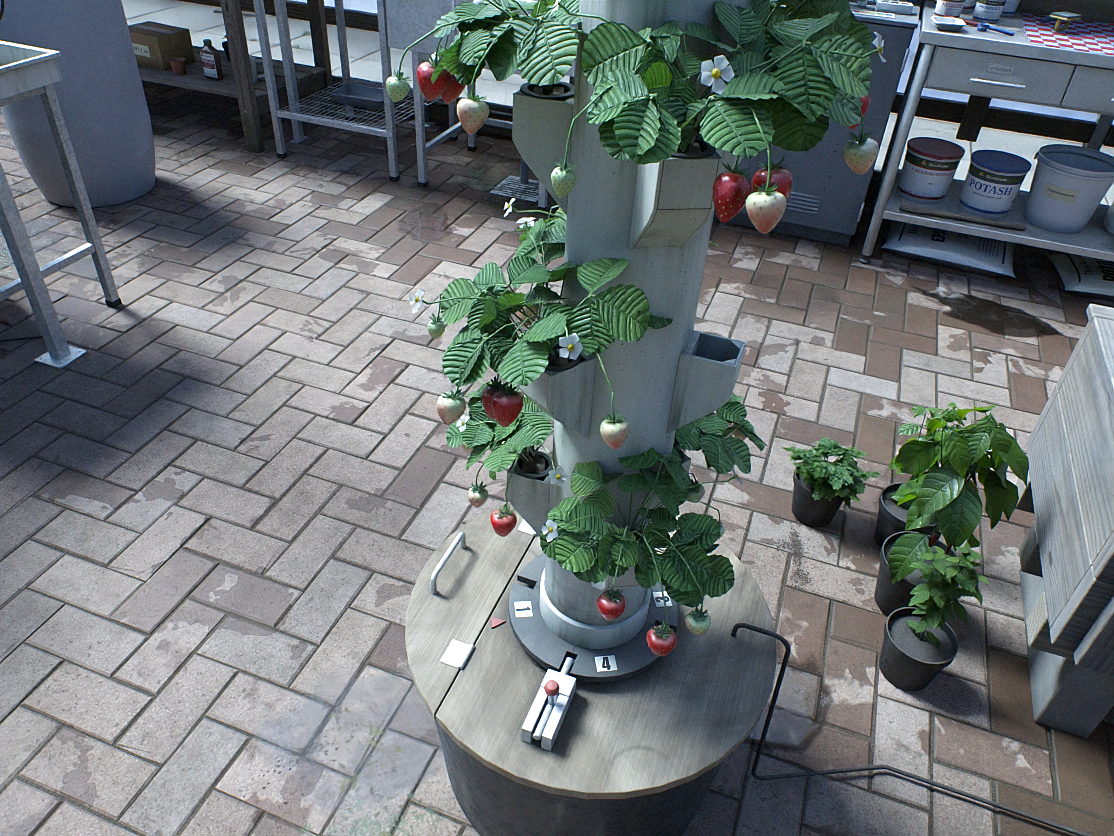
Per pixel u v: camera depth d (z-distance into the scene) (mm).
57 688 1600
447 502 2066
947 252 3217
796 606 1861
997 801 1523
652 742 1162
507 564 1409
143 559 1867
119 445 2169
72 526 1934
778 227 3420
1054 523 1570
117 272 2882
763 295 3003
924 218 3083
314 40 4059
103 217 3218
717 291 3015
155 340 2569
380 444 2233
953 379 2632
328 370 2486
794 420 2413
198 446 2181
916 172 3140
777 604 1865
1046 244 2985
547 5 862
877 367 2663
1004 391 2593
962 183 3387
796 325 2848
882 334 2829
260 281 2888
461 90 881
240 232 3176
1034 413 2511
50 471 2077
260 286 2863
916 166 3130
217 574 1845
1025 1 3042
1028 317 2976
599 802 1159
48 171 3140
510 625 1308
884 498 1997
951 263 3226
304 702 1604
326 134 4064
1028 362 2737
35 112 2992
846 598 1887
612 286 885
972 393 2574
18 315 2633
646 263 862
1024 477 1571
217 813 1427
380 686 1643
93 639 1692
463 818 1445
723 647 1297
